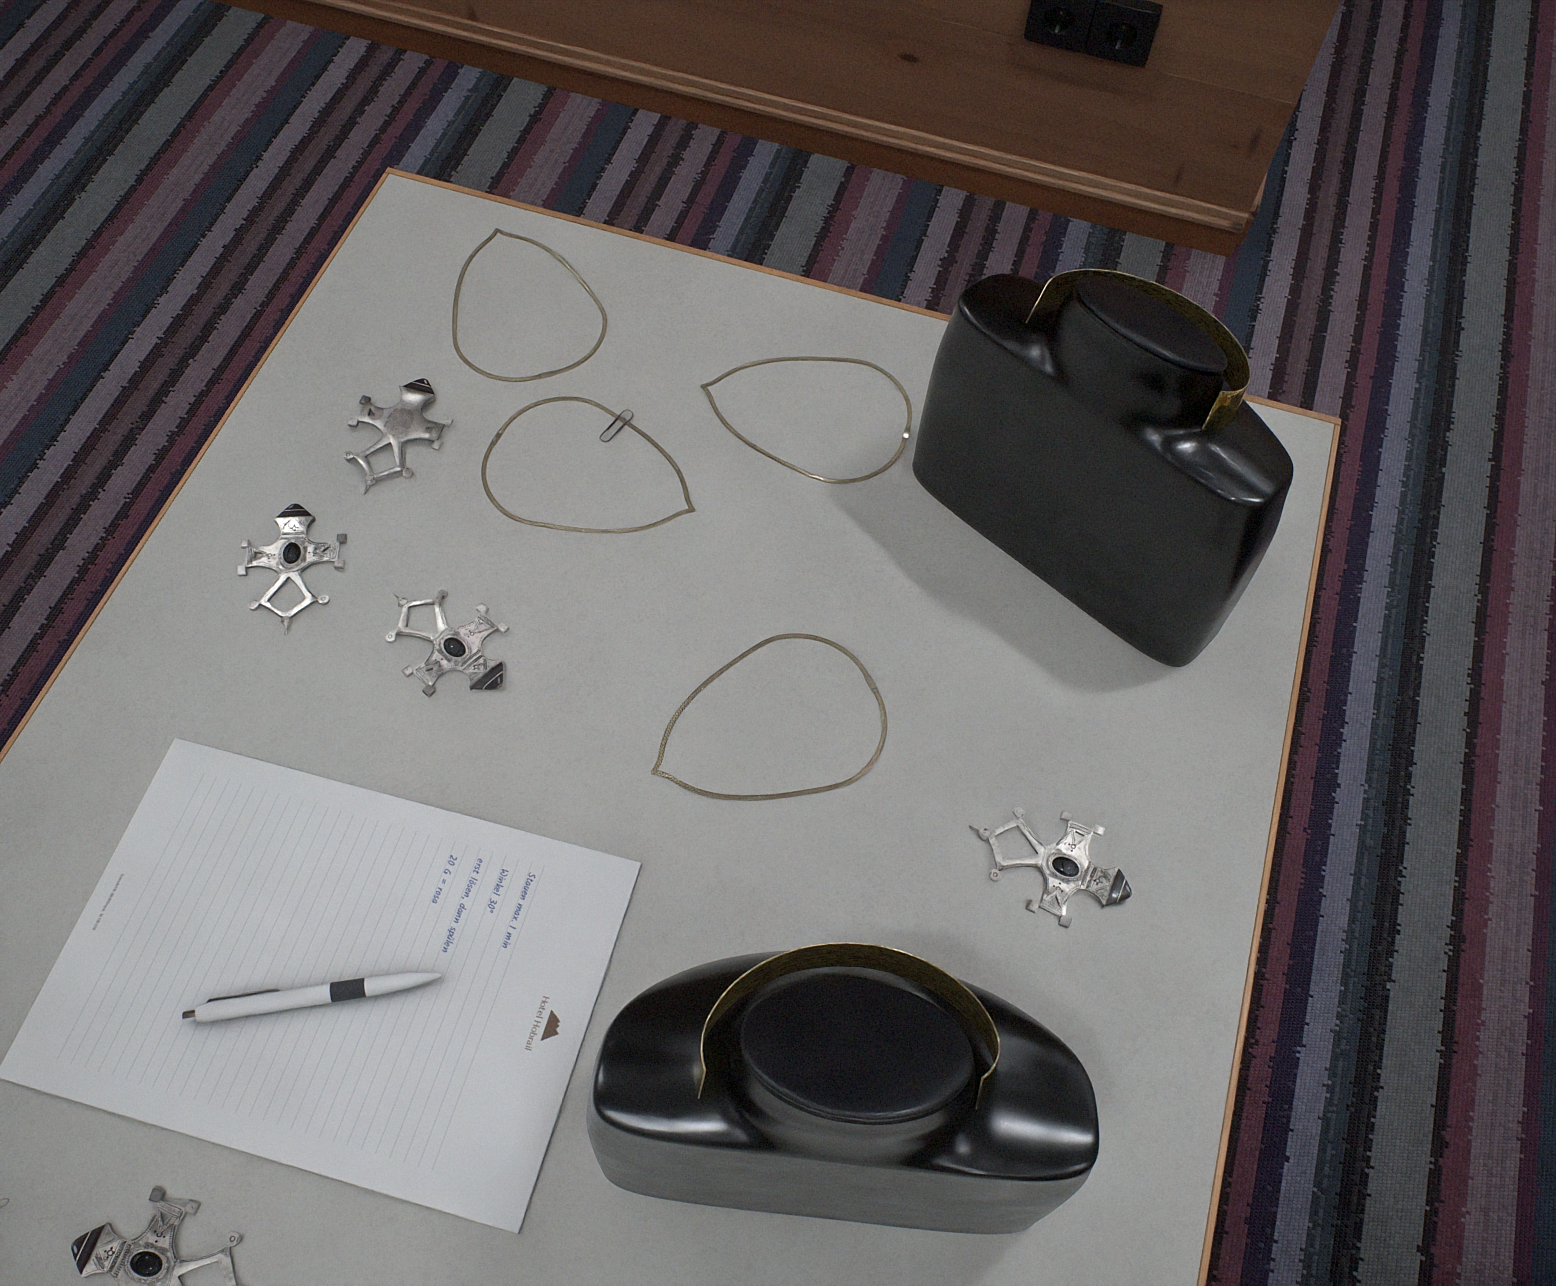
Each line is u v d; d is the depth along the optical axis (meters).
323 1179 0.739
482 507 0.951
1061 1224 0.740
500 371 1.009
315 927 0.800
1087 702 0.892
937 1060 0.564
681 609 0.916
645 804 0.848
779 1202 0.700
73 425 1.888
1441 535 1.869
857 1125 0.548
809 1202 0.691
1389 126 2.259
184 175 2.122
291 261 2.044
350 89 2.226
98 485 1.841
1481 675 1.766
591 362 1.015
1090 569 0.887
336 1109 0.752
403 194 1.092
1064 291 0.816
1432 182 2.199
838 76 2.069
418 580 0.921
